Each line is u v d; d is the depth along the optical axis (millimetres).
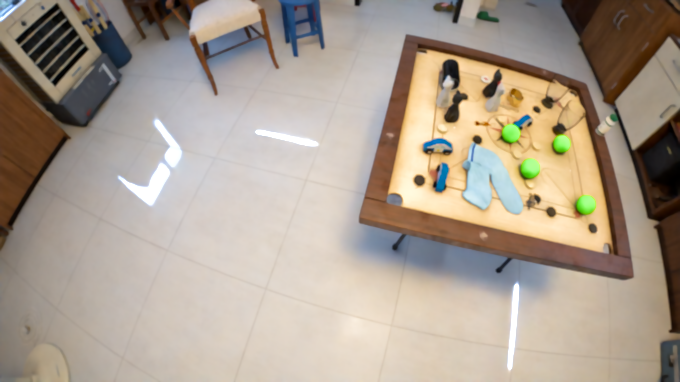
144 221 1410
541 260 656
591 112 917
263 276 1278
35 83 1353
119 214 1429
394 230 729
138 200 1476
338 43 2156
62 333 1067
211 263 1304
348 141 1660
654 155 1383
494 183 782
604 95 1918
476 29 2313
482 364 1063
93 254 1301
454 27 2312
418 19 2363
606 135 1709
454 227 700
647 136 1416
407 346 1120
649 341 1009
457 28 2306
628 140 1658
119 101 1920
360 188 1506
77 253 1298
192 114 1802
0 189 1226
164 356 1072
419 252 1331
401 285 1255
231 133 1706
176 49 2227
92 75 1704
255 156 1616
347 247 1349
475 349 1098
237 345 1119
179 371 1044
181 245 1347
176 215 1431
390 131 854
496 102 892
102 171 1583
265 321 1176
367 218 716
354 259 1320
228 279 1268
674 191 1364
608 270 619
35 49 1299
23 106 1296
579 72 2073
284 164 1586
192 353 1089
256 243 1359
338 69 1989
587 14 2198
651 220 1359
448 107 934
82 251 1306
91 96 1743
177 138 1700
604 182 768
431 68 1039
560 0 2860
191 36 1503
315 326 1169
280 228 1398
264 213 1439
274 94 1869
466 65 1055
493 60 1047
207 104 1844
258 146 1651
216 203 1467
